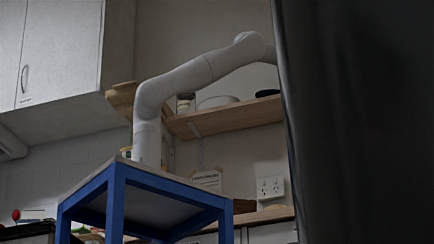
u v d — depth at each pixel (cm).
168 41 311.8
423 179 30.3
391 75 32.7
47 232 222.3
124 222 204.5
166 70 305.5
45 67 287.9
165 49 310.5
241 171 272.2
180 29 312.2
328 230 32.5
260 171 269.3
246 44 218.9
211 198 189.2
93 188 177.8
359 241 30.9
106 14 290.5
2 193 308.9
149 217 204.4
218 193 191.5
